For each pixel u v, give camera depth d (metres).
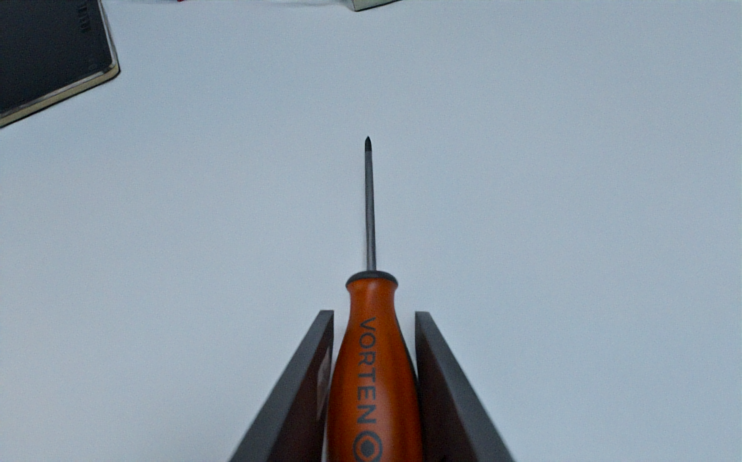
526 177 0.143
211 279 0.139
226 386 0.116
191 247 0.149
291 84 0.201
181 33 0.255
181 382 0.119
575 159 0.144
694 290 0.110
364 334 0.096
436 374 0.069
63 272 0.152
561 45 0.184
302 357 0.070
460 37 0.201
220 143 0.182
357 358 0.091
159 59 0.239
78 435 0.114
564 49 0.182
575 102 0.161
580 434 0.095
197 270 0.142
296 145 0.173
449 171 0.150
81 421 0.116
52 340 0.135
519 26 0.199
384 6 0.233
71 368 0.127
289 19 0.243
